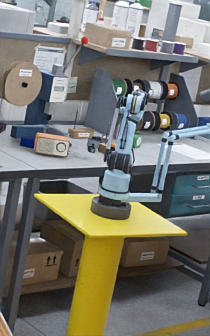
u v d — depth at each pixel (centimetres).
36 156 371.2
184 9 571.1
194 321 452.9
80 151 396.4
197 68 521.1
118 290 475.4
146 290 483.5
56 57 441.6
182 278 513.6
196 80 524.1
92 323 332.8
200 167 424.4
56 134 393.1
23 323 409.9
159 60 484.5
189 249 510.5
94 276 327.7
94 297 329.8
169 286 496.5
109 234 303.9
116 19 486.9
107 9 942.2
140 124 450.0
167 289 491.2
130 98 328.1
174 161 414.7
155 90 467.0
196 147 458.3
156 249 470.0
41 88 395.6
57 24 458.7
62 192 545.1
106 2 931.5
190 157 430.8
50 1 779.6
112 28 433.5
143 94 353.5
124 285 484.5
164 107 493.6
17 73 375.9
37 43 430.2
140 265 466.4
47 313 426.9
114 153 321.6
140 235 311.5
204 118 518.9
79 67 455.1
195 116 476.5
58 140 374.0
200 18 593.3
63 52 443.8
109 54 426.2
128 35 436.9
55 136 378.2
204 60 483.6
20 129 388.3
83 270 329.9
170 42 465.9
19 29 437.9
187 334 434.9
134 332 425.1
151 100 502.1
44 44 433.6
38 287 409.4
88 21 470.7
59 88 393.3
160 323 442.1
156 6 570.5
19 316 416.6
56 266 421.3
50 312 428.8
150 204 434.0
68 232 436.6
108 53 425.5
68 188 543.3
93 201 324.8
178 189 424.4
